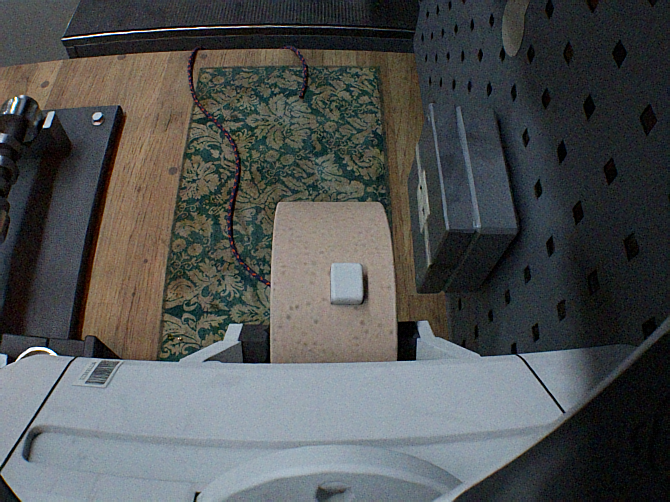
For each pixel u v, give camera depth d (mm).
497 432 115
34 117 532
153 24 726
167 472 104
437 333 535
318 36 752
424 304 549
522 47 323
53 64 685
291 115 651
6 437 104
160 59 691
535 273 311
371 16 749
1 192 491
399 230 587
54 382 131
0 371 134
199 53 698
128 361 147
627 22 197
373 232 188
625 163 210
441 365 144
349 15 747
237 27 731
